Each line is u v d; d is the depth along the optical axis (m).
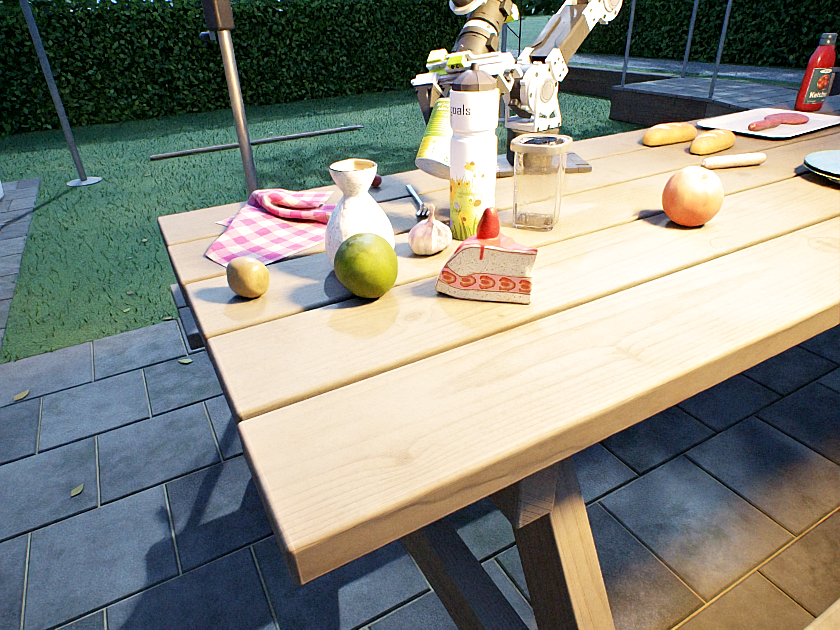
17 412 1.659
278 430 0.429
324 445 0.412
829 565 1.116
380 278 0.578
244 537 1.235
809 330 0.568
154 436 1.543
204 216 0.891
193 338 1.159
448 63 0.844
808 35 5.868
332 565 0.357
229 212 0.904
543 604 0.582
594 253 0.703
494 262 0.577
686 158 1.095
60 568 1.180
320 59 7.121
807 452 1.393
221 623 1.060
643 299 0.592
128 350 1.947
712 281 0.623
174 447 1.501
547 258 0.694
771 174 0.979
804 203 0.839
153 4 6.098
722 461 1.378
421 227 0.702
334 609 1.077
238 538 1.233
